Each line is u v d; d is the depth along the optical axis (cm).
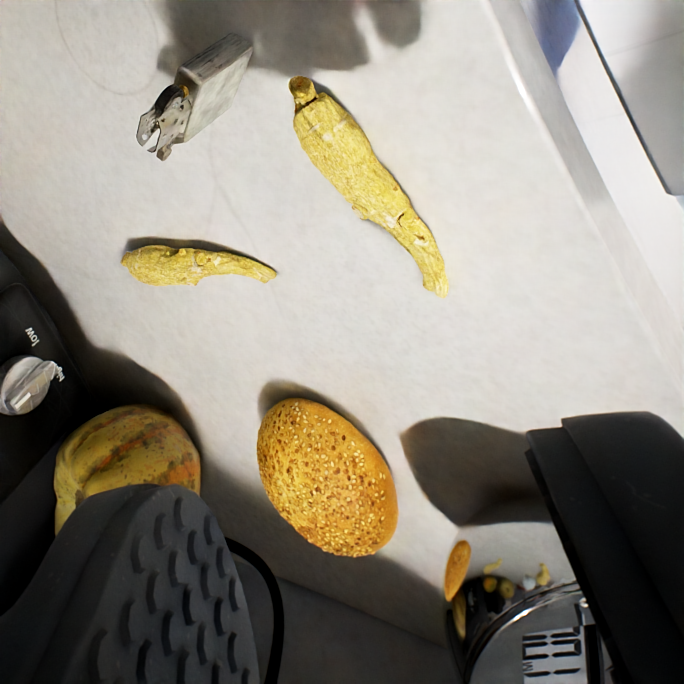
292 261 26.0
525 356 21.5
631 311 18.7
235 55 20.8
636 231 28.7
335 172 20.1
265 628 38.4
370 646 34.6
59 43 28.2
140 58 25.5
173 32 23.7
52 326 39.3
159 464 33.4
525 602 19.6
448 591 21.8
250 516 39.1
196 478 35.3
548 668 21.6
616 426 5.1
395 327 24.4
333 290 25.4
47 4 27.4
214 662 6.8
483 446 24.7
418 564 30.8
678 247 33.1
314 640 36.3
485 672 20.4
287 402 29.4
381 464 27.5
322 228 24.1
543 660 21.4
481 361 22.7
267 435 29.1
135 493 6.8
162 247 30.1
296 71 21.2
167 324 34.6
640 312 18.6
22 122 33.3
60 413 37.3
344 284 24.9
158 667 5.8
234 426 35.4
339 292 25.3
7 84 32.4
